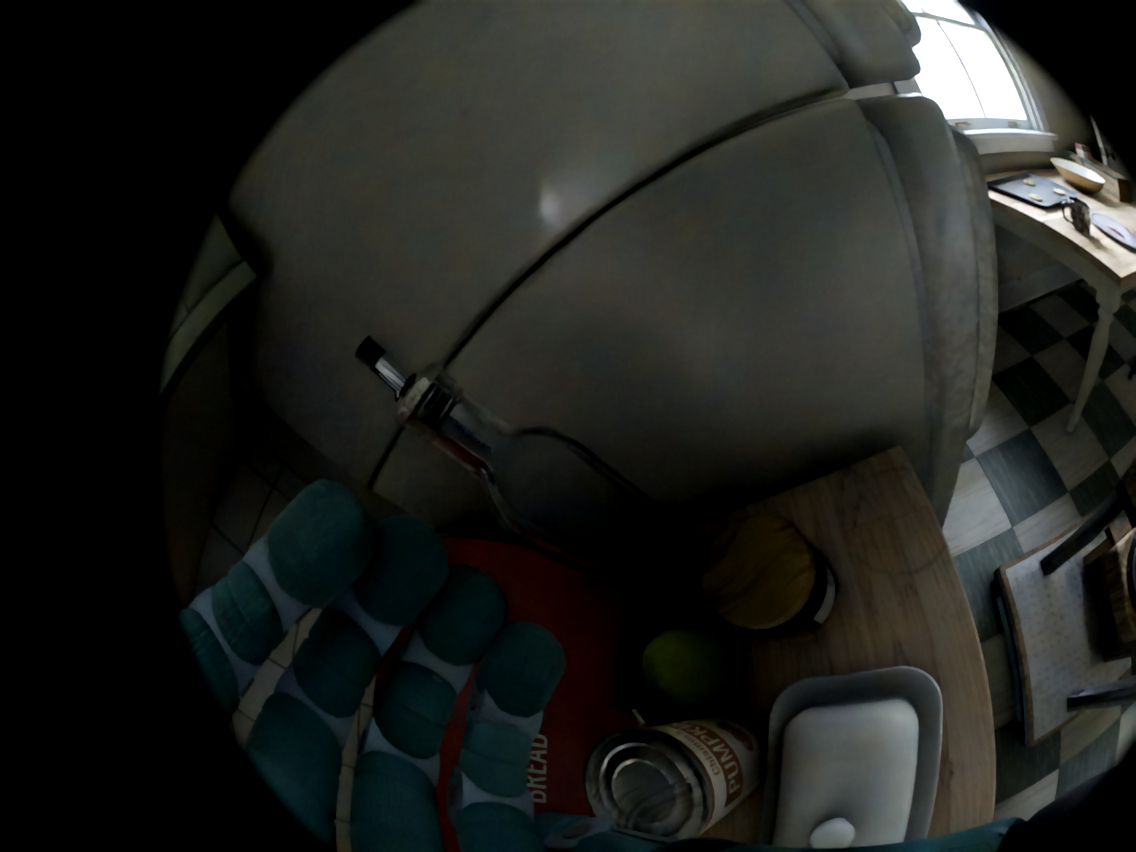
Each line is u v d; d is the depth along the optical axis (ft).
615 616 0.846
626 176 0.409
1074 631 1.073
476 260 0.483
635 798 0.355
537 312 0.593
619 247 0.509
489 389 0.729
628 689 0.754
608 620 0.826
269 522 0.584
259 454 0.583
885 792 0.278
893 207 0.422
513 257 0.495
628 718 0.703
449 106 0.224
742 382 0.763
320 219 0.264
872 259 0.516
